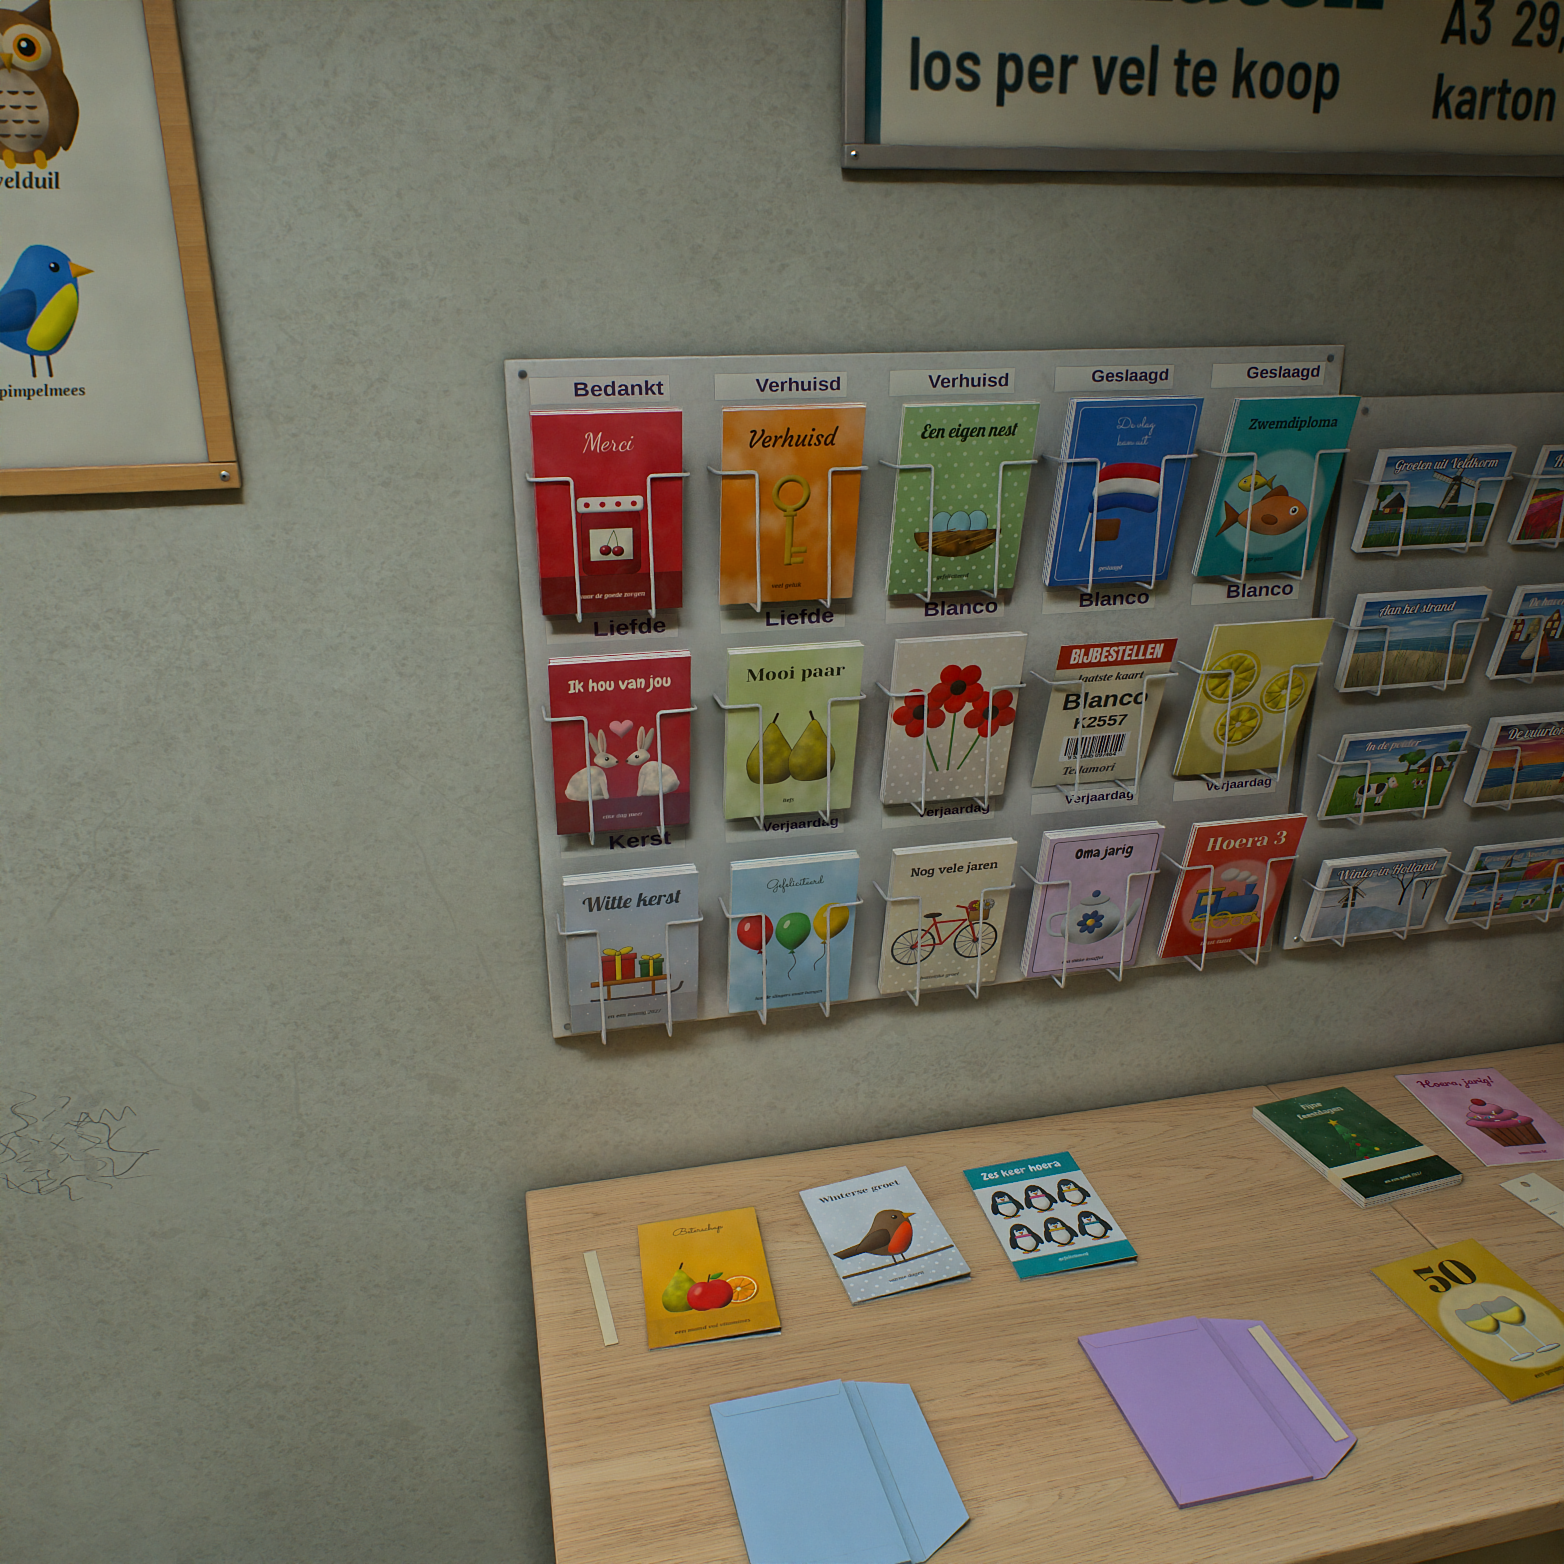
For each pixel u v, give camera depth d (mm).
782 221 1167
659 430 1137
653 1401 1139
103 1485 1418
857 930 1391
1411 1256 1302
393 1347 1443
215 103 1047
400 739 1237
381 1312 1426
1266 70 1212
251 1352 1407
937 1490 1044
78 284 1059
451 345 1140
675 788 1270
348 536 1170
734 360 1182
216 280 1085
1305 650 1348
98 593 1140
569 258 1139
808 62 1132
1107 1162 1449
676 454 1150
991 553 1268
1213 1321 1220
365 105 1070
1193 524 1330
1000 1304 1245
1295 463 1289
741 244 1166
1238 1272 1283
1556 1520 1044
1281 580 1371
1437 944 1587
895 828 1364
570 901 1255
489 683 1239
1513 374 1371
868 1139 1495
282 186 1075
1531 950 1623
